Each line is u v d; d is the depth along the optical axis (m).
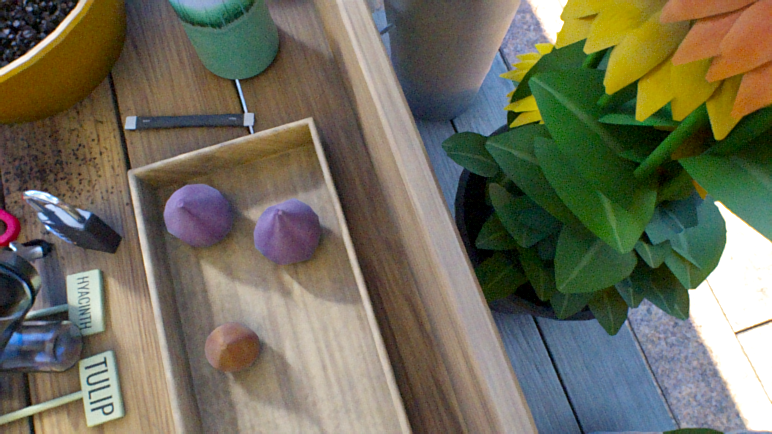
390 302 0.395
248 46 0.414
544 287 0.423
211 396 0.372
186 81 0.454
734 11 0.151
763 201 0.242
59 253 0.411
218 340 0.347
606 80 0.194
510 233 0.439
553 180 0.328
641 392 0.733
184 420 0.339
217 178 0.421
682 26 0.180
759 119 0.237
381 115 0.287
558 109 0.306
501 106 0.868
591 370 0.743
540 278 0.432
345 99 0.447
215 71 0.441
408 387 0.377
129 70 0.459
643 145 0.316
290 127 0.395
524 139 0.357
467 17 0.575
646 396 0.731
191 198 0.364
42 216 0.370
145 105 0.448
